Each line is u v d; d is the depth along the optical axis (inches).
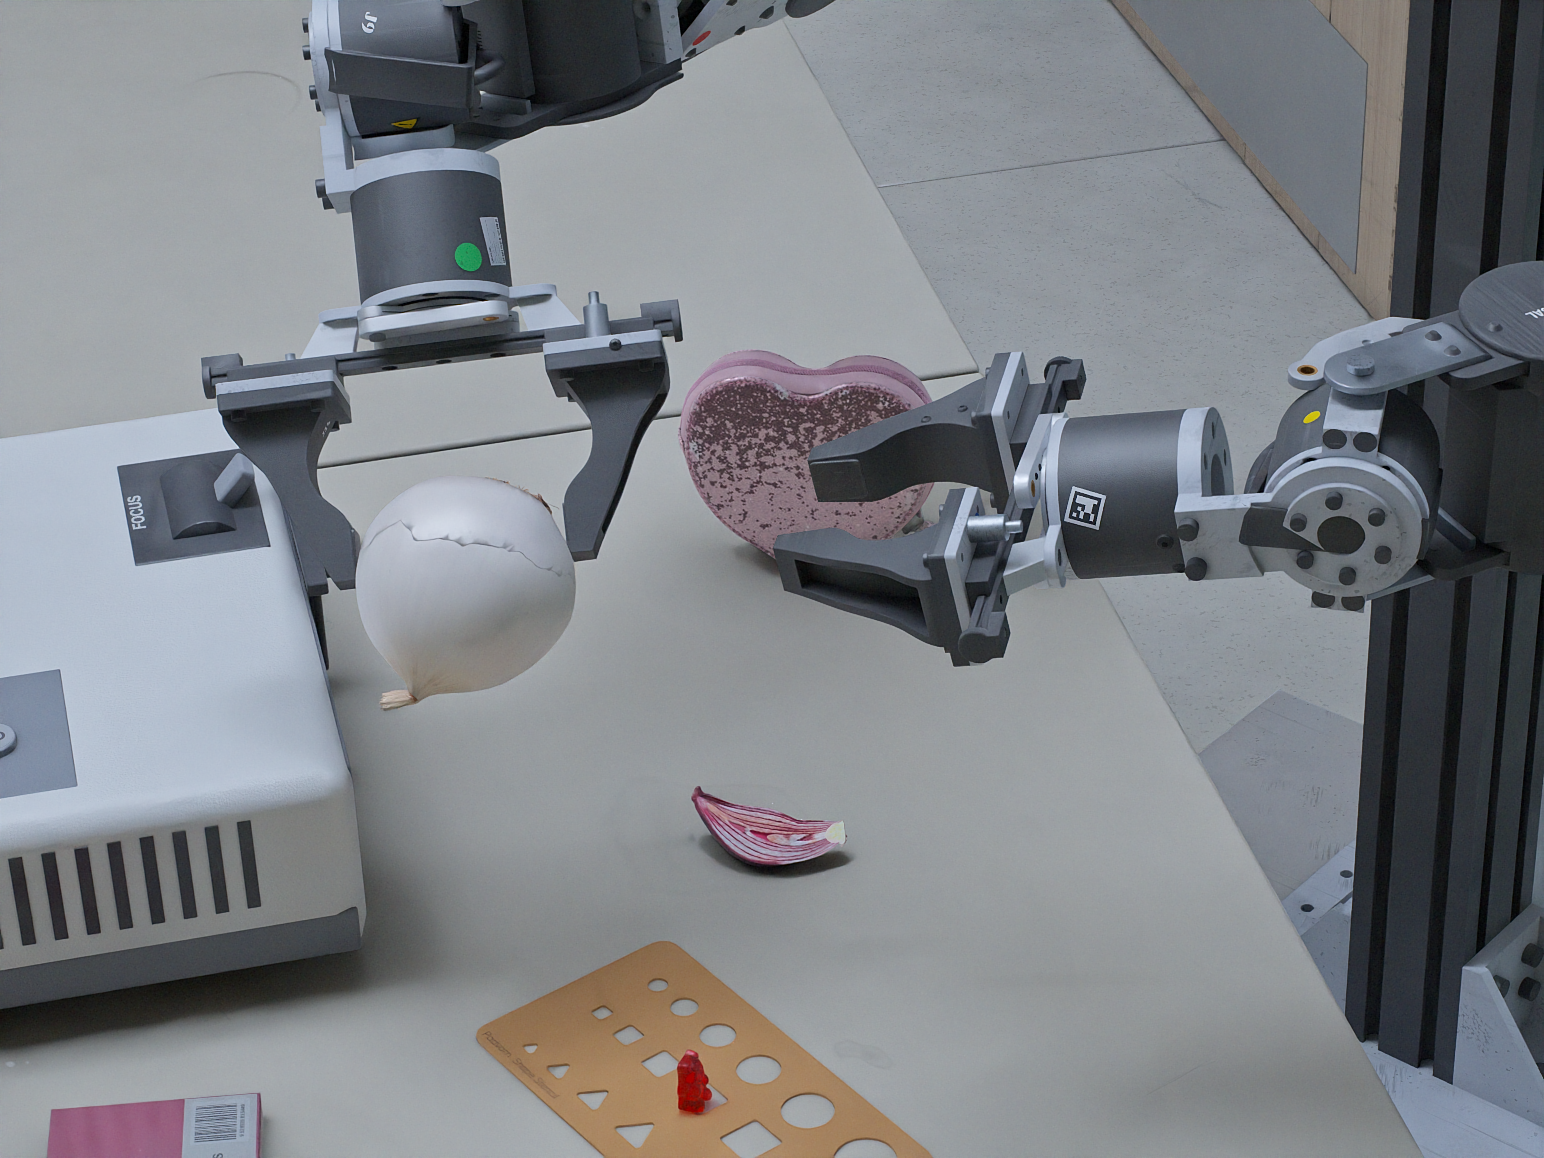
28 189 81.91
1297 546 51.89
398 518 55.14
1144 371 131.87
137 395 74.70
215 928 58.57
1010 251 139.12
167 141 83.56
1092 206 141.74
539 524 55.46
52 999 58.57
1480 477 53.25
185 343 76.31
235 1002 59.47
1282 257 138.15
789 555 53.83
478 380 74.78
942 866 61.75
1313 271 137.25
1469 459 53.37
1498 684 67.95
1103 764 63.88
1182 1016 58.53
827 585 54.03
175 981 59.93
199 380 75.10
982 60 151.97
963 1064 57.77
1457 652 68.09
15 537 63.38
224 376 57.02
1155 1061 57.69
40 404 74.52
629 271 78.18
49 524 63.68
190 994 59.66
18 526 63.65
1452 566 53.55
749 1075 57.71
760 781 63.77
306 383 56.17
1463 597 67.48
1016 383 55.40
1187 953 59.76
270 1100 57.56
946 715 65.16
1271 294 135.98
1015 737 64.58
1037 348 133.36
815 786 63.61
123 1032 58.96
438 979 59.78
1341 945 72.74
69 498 64.32
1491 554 53.77
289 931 58.90
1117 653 66.51
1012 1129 56.54
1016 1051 57.98
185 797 57.46
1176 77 149.19
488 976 59.81
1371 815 70.75
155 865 57.69
